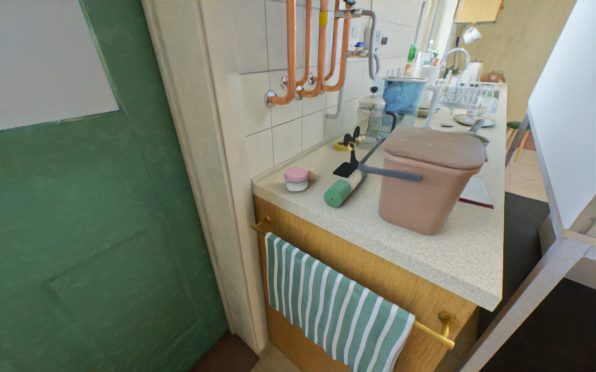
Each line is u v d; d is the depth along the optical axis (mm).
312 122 846
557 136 773
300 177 614
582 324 998
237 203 667
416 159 421
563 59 1116
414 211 481
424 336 511
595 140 522
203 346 1060
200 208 770
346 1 571
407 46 1391
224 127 552
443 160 398
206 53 474
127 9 493
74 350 626
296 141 805
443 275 422
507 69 3033
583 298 1101
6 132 419
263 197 676
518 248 1371
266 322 1047
